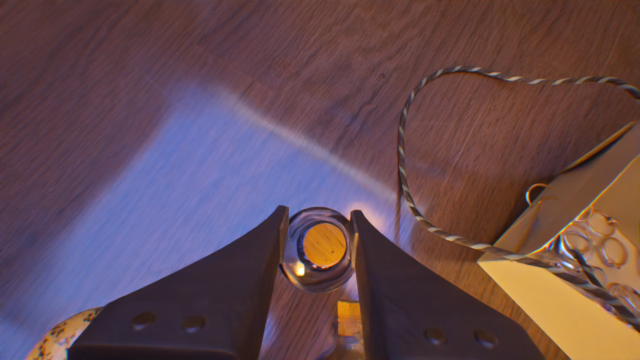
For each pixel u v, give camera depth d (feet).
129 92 0.781
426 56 0.855
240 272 0.304
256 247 0.353
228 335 0.233
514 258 0.507
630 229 0.756
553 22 0.904
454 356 0.225
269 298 0.347
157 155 0.752
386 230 0.747
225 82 0.803
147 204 0.726
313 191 0.756
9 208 0.706
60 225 0.705
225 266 0.313
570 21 0.909
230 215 0.732
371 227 0.422
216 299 0.264
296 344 0.682
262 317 0.305
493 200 0.779
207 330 0.234
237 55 0.821
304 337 0.686
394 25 0.870
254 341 0.269
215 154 0.761
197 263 0.316
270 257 0.345
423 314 0.261
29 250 0.690
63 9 0.819
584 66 0.879
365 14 0.871
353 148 0.786
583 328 0.513
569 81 0.750
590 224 0.779
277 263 0.403
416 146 0.797
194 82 0.797
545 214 0.612
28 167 0.727
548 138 0.824
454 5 0.896
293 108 0.799
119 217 0.716
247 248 0.350
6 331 0.654
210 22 0.837
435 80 0.841
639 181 0.679
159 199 0.730
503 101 0.840
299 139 0.782
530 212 0.612
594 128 0.839
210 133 0.771
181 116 0.776
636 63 0.891
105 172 0.736
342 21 0.862
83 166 0.736
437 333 0.240
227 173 0.753
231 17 0.844
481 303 0.280
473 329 0.249
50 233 0.700
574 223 0.777
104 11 0.825
